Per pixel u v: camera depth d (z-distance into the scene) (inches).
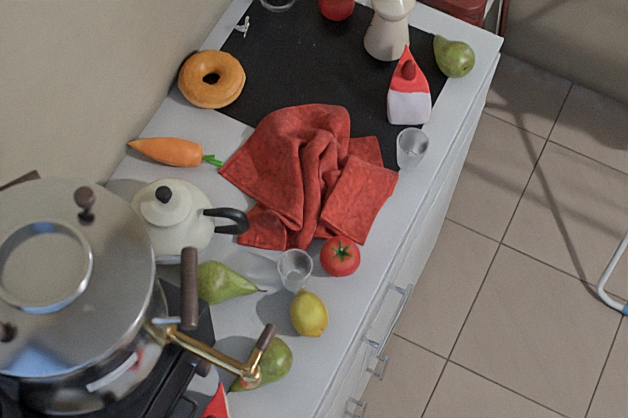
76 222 38.20
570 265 90.89
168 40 54.94
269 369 48.81
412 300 88.54
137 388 42.41
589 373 86.17
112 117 52.32
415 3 62.42
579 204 93.90
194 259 40.48
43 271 37.23
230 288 51.38
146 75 54.16
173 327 43.89
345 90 59.08
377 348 55.17
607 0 88.67
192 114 57.82
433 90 59.38
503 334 87.46
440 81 59.71
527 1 93.64
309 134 55.72
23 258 37.44
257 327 51.93
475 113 64.01
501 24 93.12
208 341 49.70
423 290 89.05
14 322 36.24
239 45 60.24
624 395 85.39
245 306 52.44
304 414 49.90
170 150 54.81
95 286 37.02
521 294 89.33
